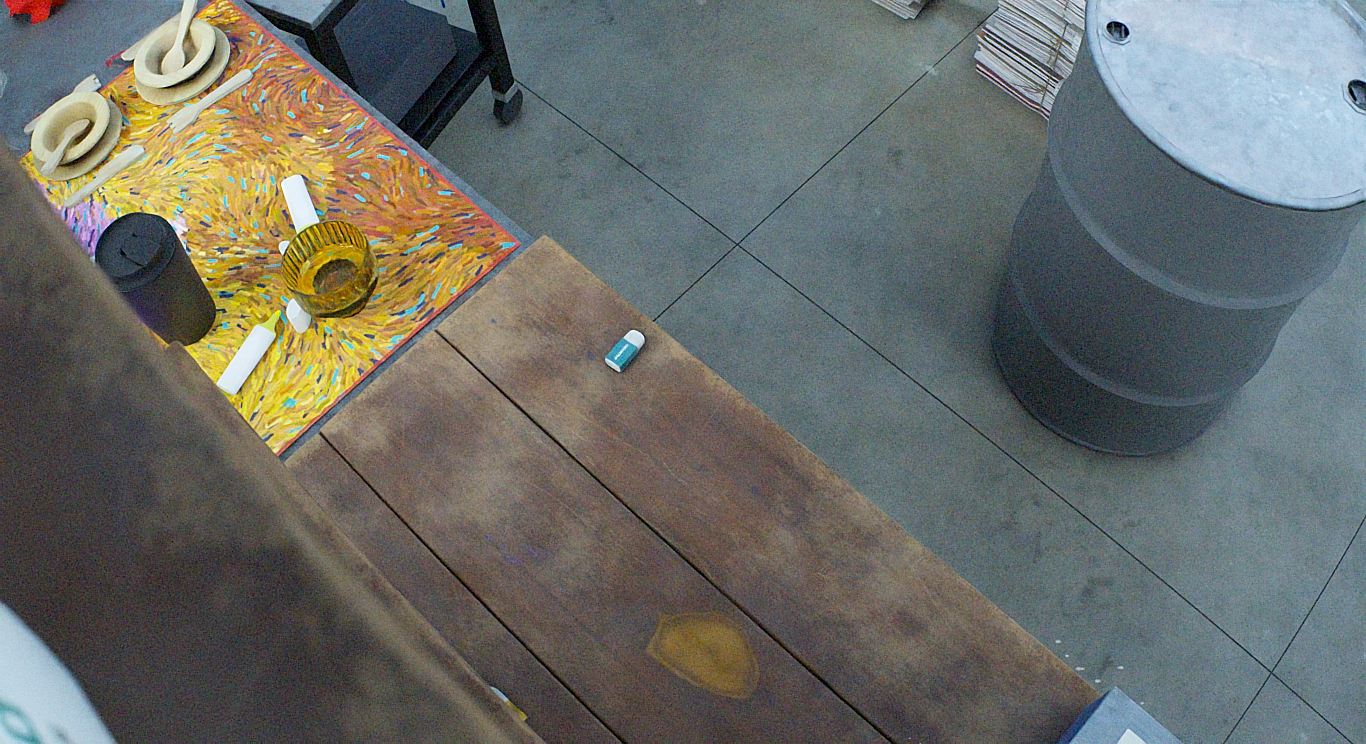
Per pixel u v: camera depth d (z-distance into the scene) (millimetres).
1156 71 1300
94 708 132
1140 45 1320
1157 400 1636
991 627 928
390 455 1041
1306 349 1892
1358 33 1318
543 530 998
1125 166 1315
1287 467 1792
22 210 172
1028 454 1845
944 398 1903
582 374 1066
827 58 2268
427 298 1163
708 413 1039
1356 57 1302
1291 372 1874
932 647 925
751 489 1002
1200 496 1784
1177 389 1611
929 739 889
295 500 515
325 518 510
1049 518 1791
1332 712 1587
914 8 2274
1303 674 1624
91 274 165
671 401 1047
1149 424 1724
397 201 1222
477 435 1045
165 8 1416
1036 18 1990
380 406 1066
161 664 135
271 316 1153
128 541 143
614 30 2342
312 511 511
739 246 2070
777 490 1000
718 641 941
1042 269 1640
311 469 1040
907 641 929
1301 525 1741
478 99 2279
